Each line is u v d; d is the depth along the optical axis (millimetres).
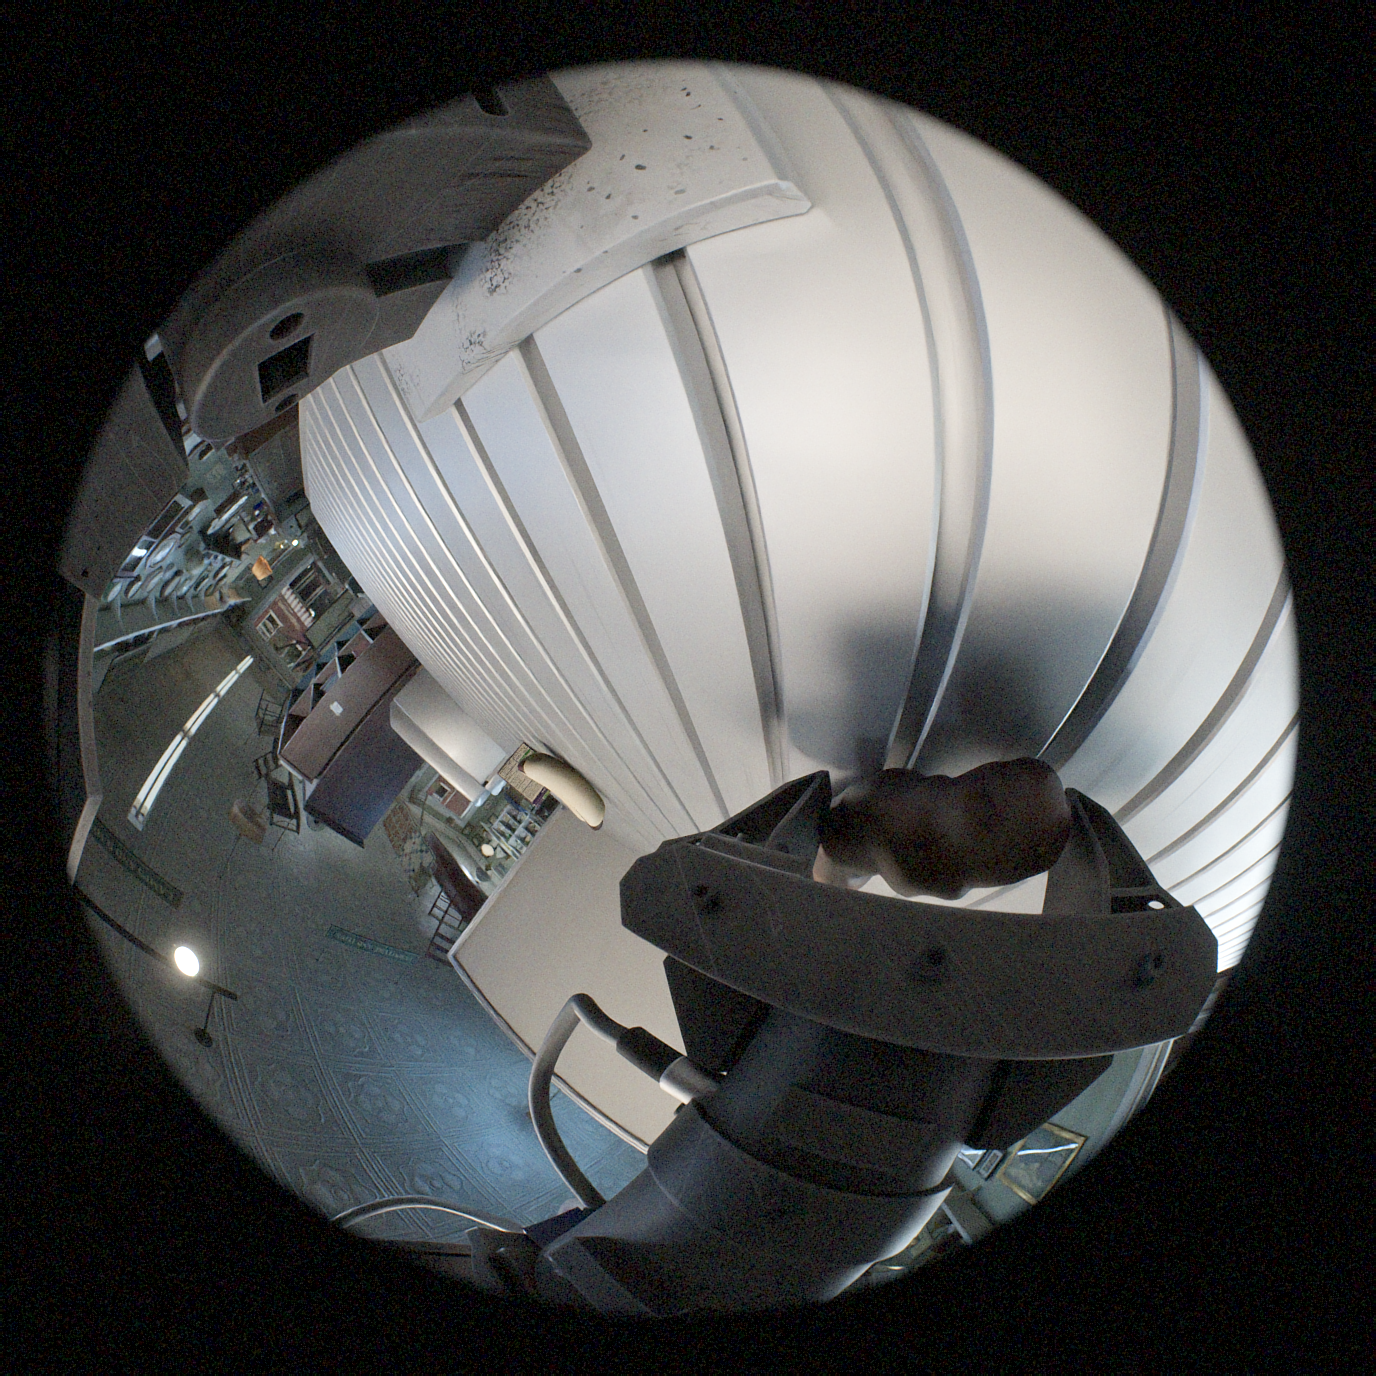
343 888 2435
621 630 142
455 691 712
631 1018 758
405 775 2134
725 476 75
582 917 1023
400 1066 1012
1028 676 56
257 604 3587
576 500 100
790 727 127
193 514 668
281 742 1436
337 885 2377
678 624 120
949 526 58
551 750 478
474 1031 2004
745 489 82
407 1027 1451
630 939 939
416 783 7324
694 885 55
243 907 948
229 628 3125
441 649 446
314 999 942
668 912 55
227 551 1470
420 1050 1308
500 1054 1895
